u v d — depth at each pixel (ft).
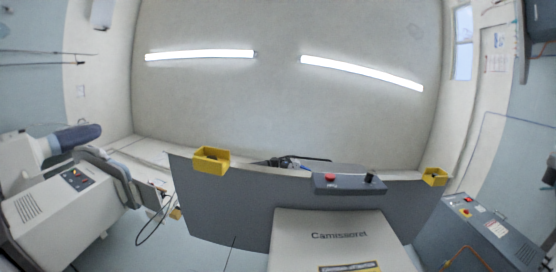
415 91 7.582
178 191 1.955
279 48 7.272
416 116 7.961
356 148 8.507
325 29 6.966
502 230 1.177
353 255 1.223
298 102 7.933
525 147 2.030
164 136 8.544
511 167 2.530
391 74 7.415
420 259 2.765
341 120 8.123
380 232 1.506
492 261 0.879
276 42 7.194
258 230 2.087
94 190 1.694
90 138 3.688
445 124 6.868
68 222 0.940
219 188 1.897
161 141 8.515
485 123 4.097
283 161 3.729
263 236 2.125
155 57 6.993
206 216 2.058
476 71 4.491
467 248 1.523
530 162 1.747
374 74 7.212
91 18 3.336
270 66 7.505
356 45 7.118
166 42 7.044
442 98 7.170
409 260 1.034
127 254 1.932
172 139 8.578
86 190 1.511
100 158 2.258
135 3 5.728
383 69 7.371
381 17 6.603
